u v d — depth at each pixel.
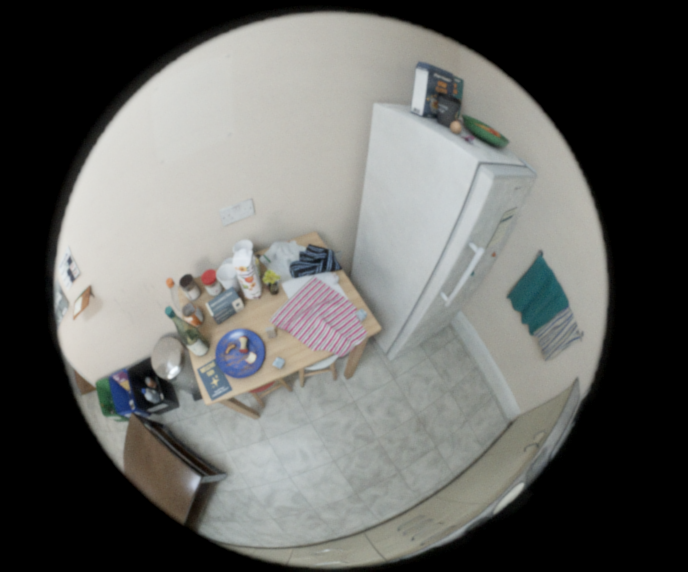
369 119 0.910
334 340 0.972
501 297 1.318
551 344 0.857
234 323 0.994
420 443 1.361
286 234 1.254
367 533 0.809
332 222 1.346
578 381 0.604
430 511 0.776
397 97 0.840
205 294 1.063
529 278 0.992
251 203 0.998
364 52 0.572
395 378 1.631
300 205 1.153
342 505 1.101
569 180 0.481
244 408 1.146
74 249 0.488
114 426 1.078
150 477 0.662
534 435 0.683
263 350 0.921
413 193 0.872
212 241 1.047
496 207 0.667
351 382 1.614
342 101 0.786
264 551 0.576
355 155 1.055
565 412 0.527
